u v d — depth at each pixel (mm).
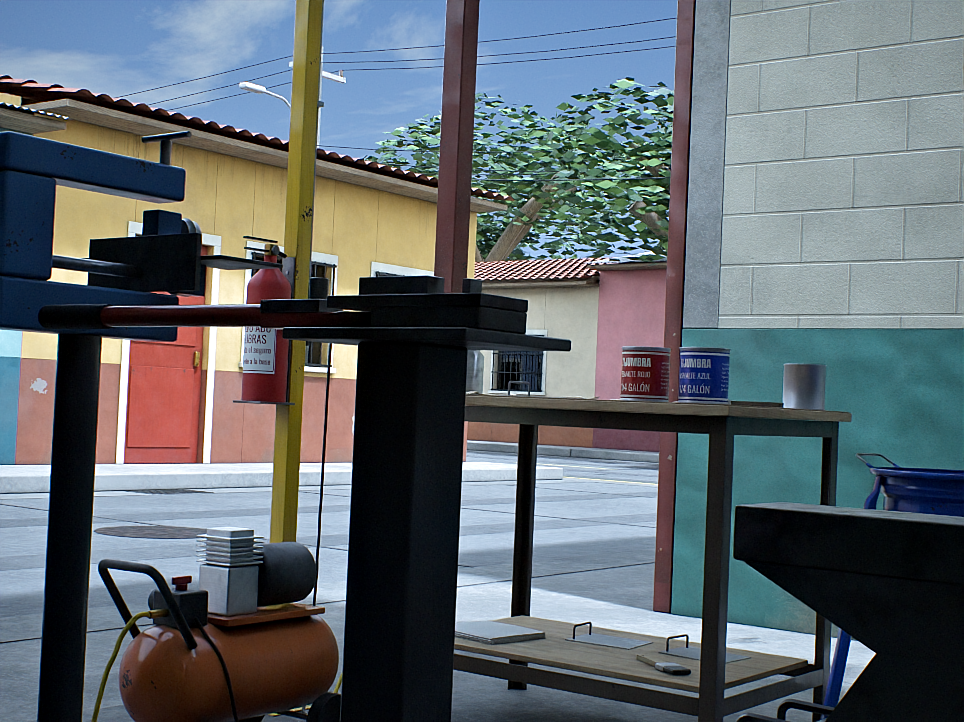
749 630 5223
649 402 3019
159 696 2834
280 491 3548
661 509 5618
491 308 1282
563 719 3573
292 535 3561
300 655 3093
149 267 1978
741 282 5443
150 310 1593
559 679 3154
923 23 5053
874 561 1056
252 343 3462
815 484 5214
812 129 5295
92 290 1890
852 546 1067
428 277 1332
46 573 1884
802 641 5018
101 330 1903
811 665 3416
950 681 1022
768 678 4268
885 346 5077
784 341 5320
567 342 1382
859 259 5154
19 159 1796
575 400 3131
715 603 2926
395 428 1334
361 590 1349
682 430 2996
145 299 1963
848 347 5163
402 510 1323
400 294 1326
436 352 1344
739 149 5478
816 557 1084
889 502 3023
